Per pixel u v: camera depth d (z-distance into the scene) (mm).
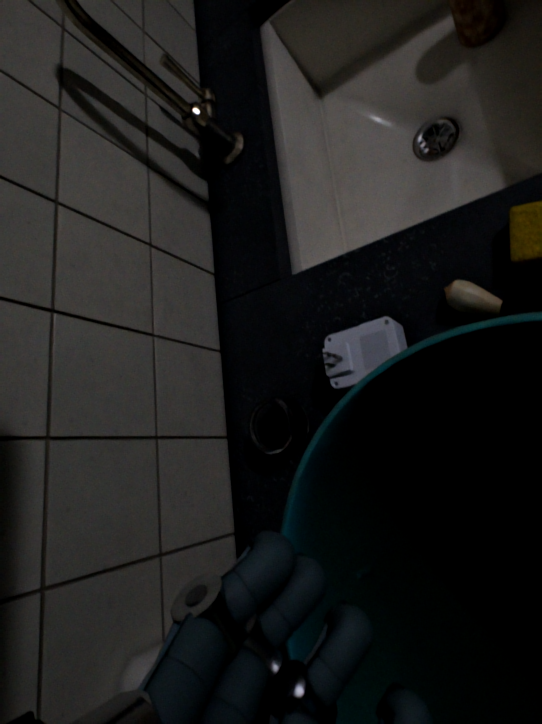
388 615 341
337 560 319
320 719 118
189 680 94
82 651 384
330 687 120
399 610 353
